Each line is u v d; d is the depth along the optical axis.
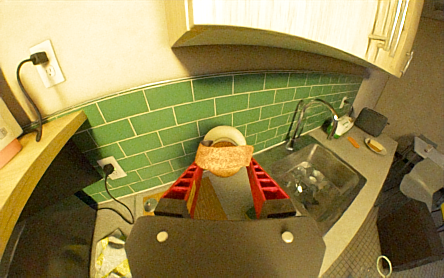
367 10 0.109
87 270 0.237
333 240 0.347
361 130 0.931
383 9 0.120
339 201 0.521
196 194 0.117
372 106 1.871
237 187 0.573
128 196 0.516
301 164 0.876
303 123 0.815
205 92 0.422
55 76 0.196
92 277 0.233
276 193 0.100
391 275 0.487
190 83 0.384
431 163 0.638
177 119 0.433
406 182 0.832
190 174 0.123
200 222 0.064
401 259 0.449
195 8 0.062
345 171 0.631
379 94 1.767
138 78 0.317
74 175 0.270
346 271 0.685
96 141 0.338
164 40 0.292
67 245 0.218
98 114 0.304
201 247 0.051
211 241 0.054
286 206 0.078
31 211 0.114
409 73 1.195
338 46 0.127
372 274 0.577
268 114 0.613
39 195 0.144
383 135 0.861
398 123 1.598
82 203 0.358
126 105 0.332
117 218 0.426
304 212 0.453
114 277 0.235
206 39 0.168
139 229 0.057
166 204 0.080
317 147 0.799
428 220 0.408
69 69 0.213
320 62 0.578
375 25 0.136
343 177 0.646
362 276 0.601
